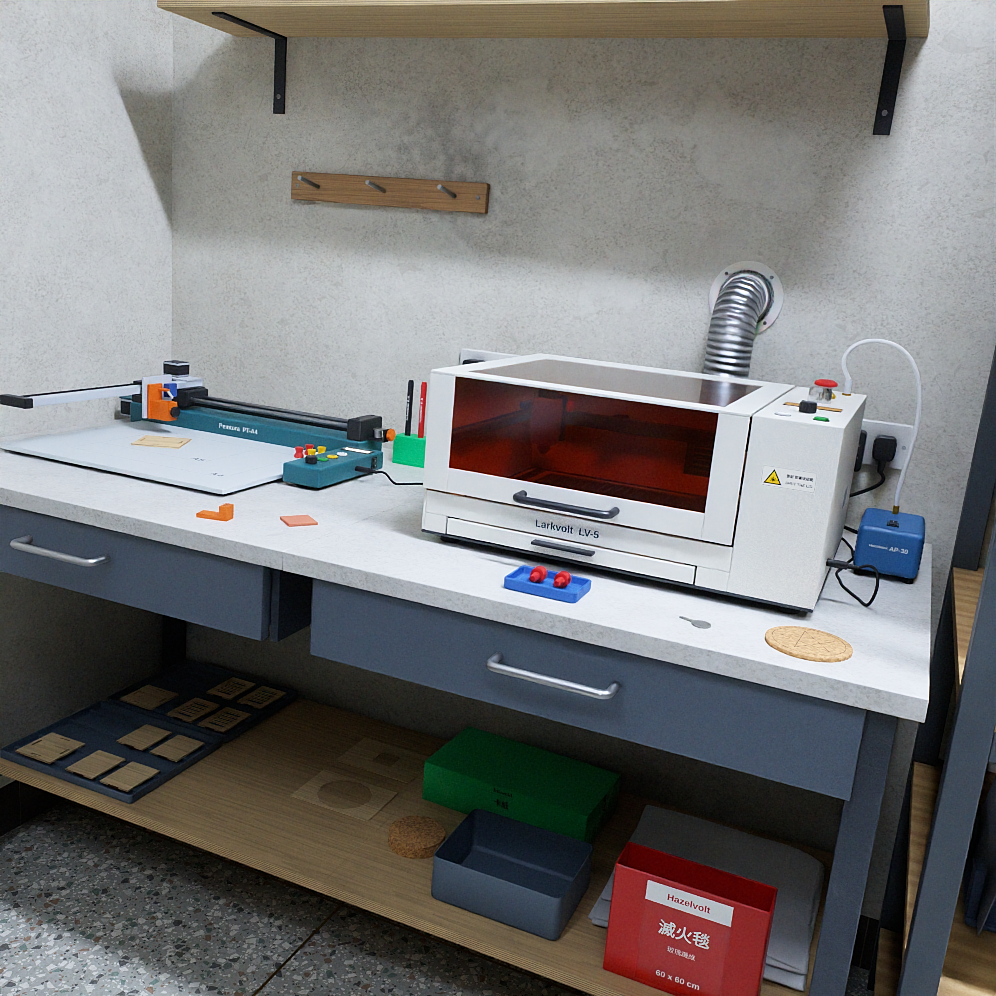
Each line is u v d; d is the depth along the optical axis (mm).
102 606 1996
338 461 1564
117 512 1312
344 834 1579
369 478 1626
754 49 1507
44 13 1644
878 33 1415
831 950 1049
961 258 1449
